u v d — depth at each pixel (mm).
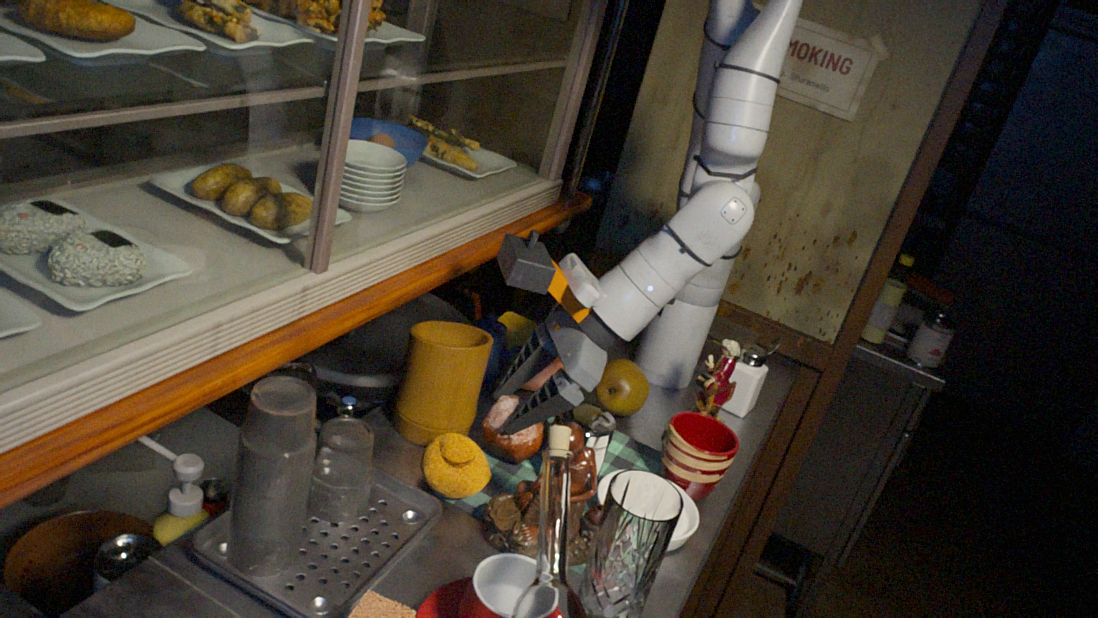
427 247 1023
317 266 843
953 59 1250
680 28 1405
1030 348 3474
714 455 994
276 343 792
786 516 2129
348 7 745
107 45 653
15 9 680
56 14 621
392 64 881
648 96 1460
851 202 1368
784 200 1412
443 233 1046
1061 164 3246
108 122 589
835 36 1308
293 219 917
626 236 1549
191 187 922
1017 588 2712
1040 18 3593
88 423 629
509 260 896
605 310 936
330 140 793
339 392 1418
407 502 901
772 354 1496
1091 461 3521
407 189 1148
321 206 820
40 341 647
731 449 1037
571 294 935
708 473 1007
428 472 920
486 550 878
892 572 2625
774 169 1405
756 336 1370
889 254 1350
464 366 968
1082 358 3402
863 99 1318
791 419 1513
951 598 2581
